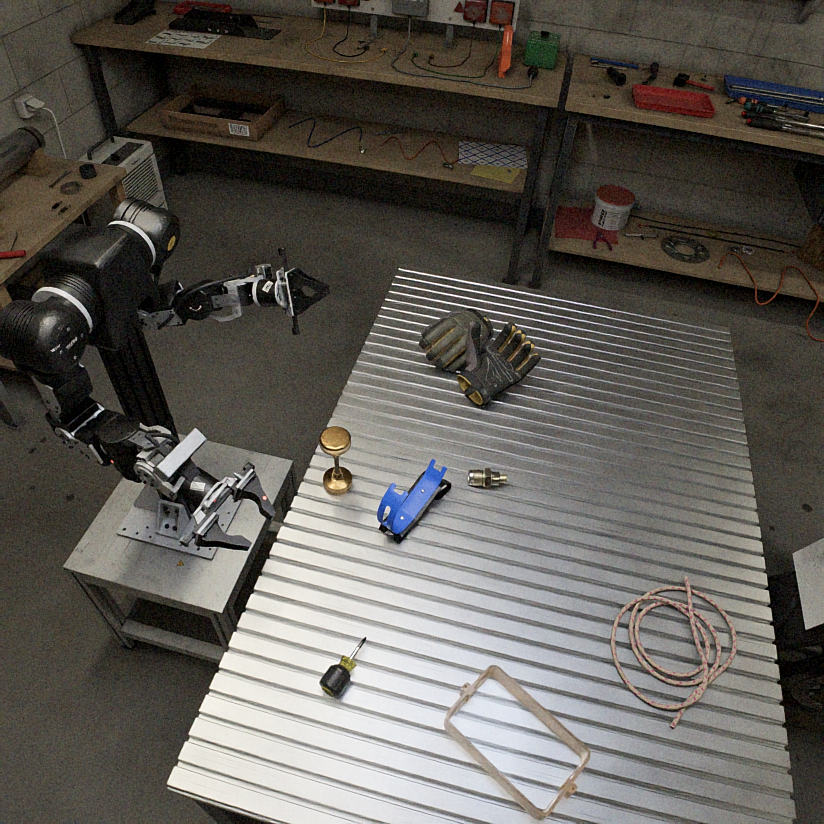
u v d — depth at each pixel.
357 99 3.149
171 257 3.072
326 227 3.319
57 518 2.055
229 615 1.450
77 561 1.447
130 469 1.031
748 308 3.040
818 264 2.906
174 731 1.640
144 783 1.552
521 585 1.104
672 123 2.326
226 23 2.654
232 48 2.577
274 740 0.923
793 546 2.129
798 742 1.694
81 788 1.534
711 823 0.863
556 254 3.261
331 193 3.562
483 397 1.352
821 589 1.306
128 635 1.688
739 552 1.170
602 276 3.150
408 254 3.188
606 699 0.977
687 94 2.445
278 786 0.872
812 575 1.344
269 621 1.035
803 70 2.584
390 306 1.610
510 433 1.341
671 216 3.164
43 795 1.516
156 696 1.698
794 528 2.180
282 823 0.851
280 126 3.105
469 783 0.887
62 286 0.948
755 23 2.510
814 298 2.766
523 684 0.999
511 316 1.615
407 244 3.249
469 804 0.869
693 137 2.384
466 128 3.126
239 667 0.982
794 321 2.992
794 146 2.273
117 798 1.525
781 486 2.304
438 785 0.894
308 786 0.874
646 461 1.321
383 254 3.176
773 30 2.511
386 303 1.618
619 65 2.674
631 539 1.180
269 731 0.920
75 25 2.647
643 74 2.624
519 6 2.682
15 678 1.703
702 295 3.090
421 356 1.489
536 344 1.540
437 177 2.842
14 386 2.443
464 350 1.428
